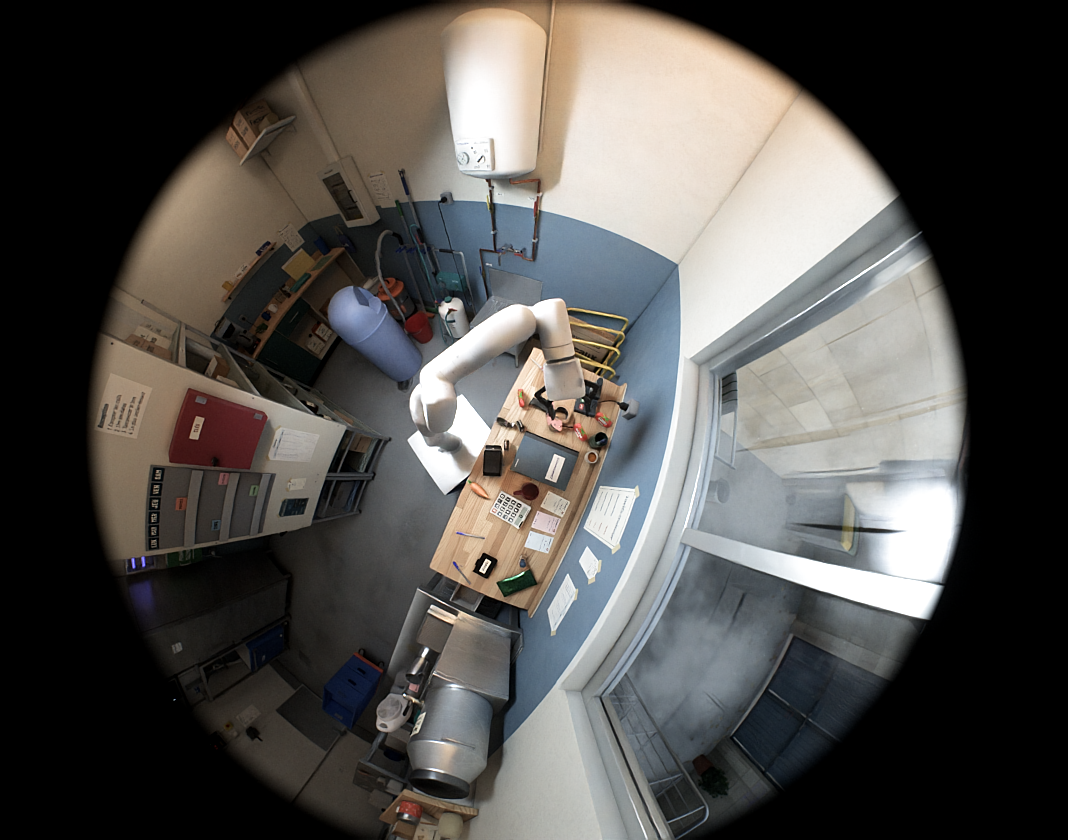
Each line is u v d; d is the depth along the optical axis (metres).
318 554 1.370
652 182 0.415
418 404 0.549
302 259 1.057
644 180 0.423
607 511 0.660
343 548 1.431
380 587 1.385
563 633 0.464
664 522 0.392
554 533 0.887
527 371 1.054
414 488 1.635
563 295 1.330
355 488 1.439
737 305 0.308
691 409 0.460
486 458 0.842
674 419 0.462
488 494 0.912
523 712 0.311
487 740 0.216
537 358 1.075
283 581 1.067
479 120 0.222
